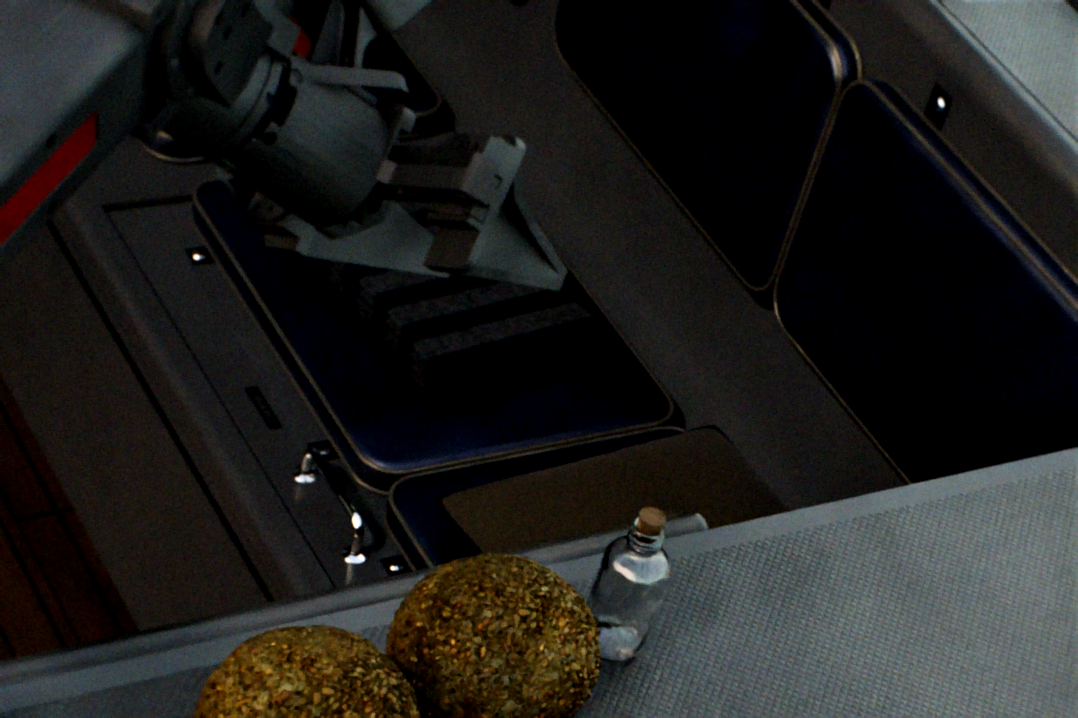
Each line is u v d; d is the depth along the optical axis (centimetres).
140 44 80.7
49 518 262.0
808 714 134.1
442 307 220.5
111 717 120.8
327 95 93.9
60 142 78.0
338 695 113.9
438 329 218.0
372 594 132.0
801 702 134.6
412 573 134.1
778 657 136.7
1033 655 142.6
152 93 84.3
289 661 114.4
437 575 123.0
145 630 125.9
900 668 138.8
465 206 93.6
